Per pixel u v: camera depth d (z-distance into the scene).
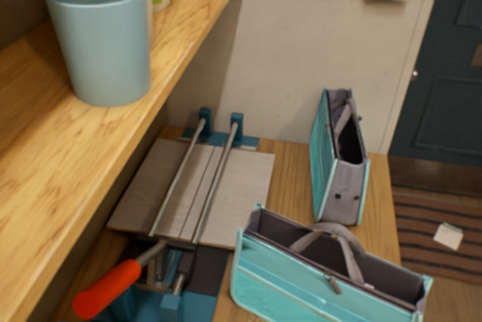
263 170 0.978
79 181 0.336
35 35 0.548
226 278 0.782
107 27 0.369
